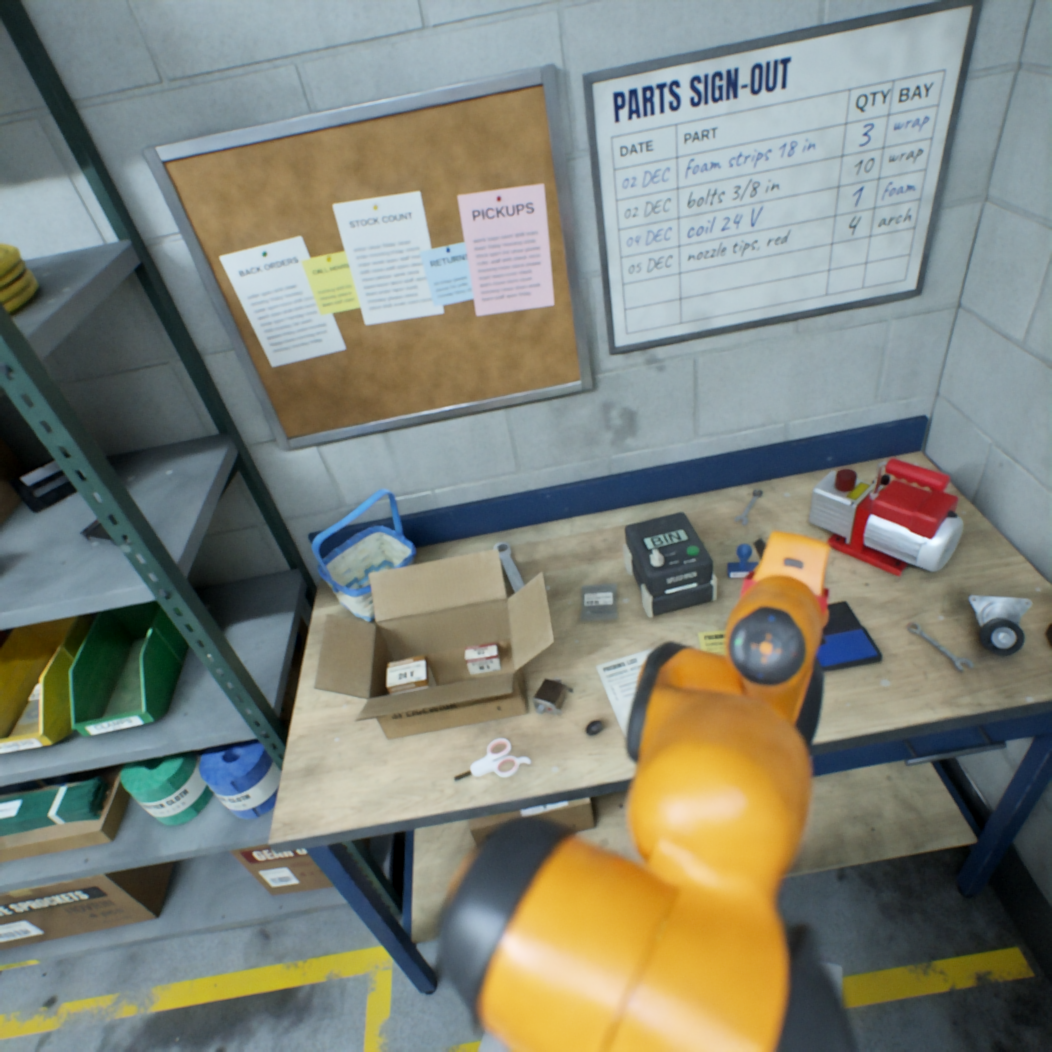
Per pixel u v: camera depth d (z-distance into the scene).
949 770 1.800
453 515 1.593
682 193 1.213
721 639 1.293
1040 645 1.177
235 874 1.914
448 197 1.173
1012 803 1.415
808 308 1.375
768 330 1.406
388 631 1.327
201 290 1.240
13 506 1.307
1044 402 1.230
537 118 1.112
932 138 1.198
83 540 1.191
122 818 1.658
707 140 1.163
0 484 1.284
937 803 1.663
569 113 1.128
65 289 0.986
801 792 0.406
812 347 1.441
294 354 1.318
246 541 1.605
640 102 1.118
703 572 1.312
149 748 1.318
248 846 1.581
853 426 1.579
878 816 1.662
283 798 1.187
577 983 0.323
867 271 1.339
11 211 1.130
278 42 1.027
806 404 1.528
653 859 0.373
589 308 1.338
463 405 1.418
